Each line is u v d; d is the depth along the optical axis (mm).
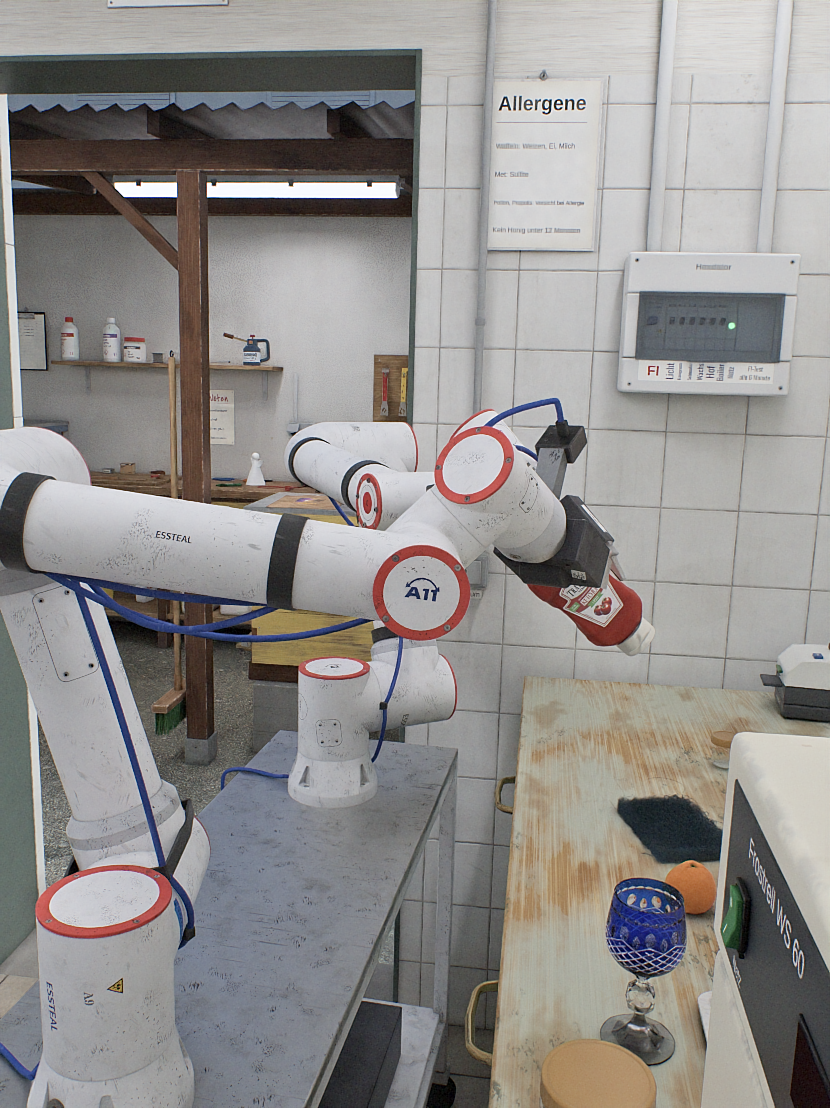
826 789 450
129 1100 819
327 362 5051
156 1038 837
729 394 1717
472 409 1875
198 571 756
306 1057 948
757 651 1886
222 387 5151
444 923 1797
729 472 1832
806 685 1680
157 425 5237
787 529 1836
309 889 1260
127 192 4101
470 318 1844
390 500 1235
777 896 407
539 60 1745
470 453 864
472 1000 1044
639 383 1731
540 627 1935
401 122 3198
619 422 1842
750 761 487
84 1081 812
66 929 793
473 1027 1003
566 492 1879
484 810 2023
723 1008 517
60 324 5207
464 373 1864
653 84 1727
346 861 1336
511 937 1010
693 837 1208
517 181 1780
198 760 3497
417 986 2119
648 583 1890
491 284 1827
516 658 1954
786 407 1796
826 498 1816
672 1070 819
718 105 1719
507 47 1748
